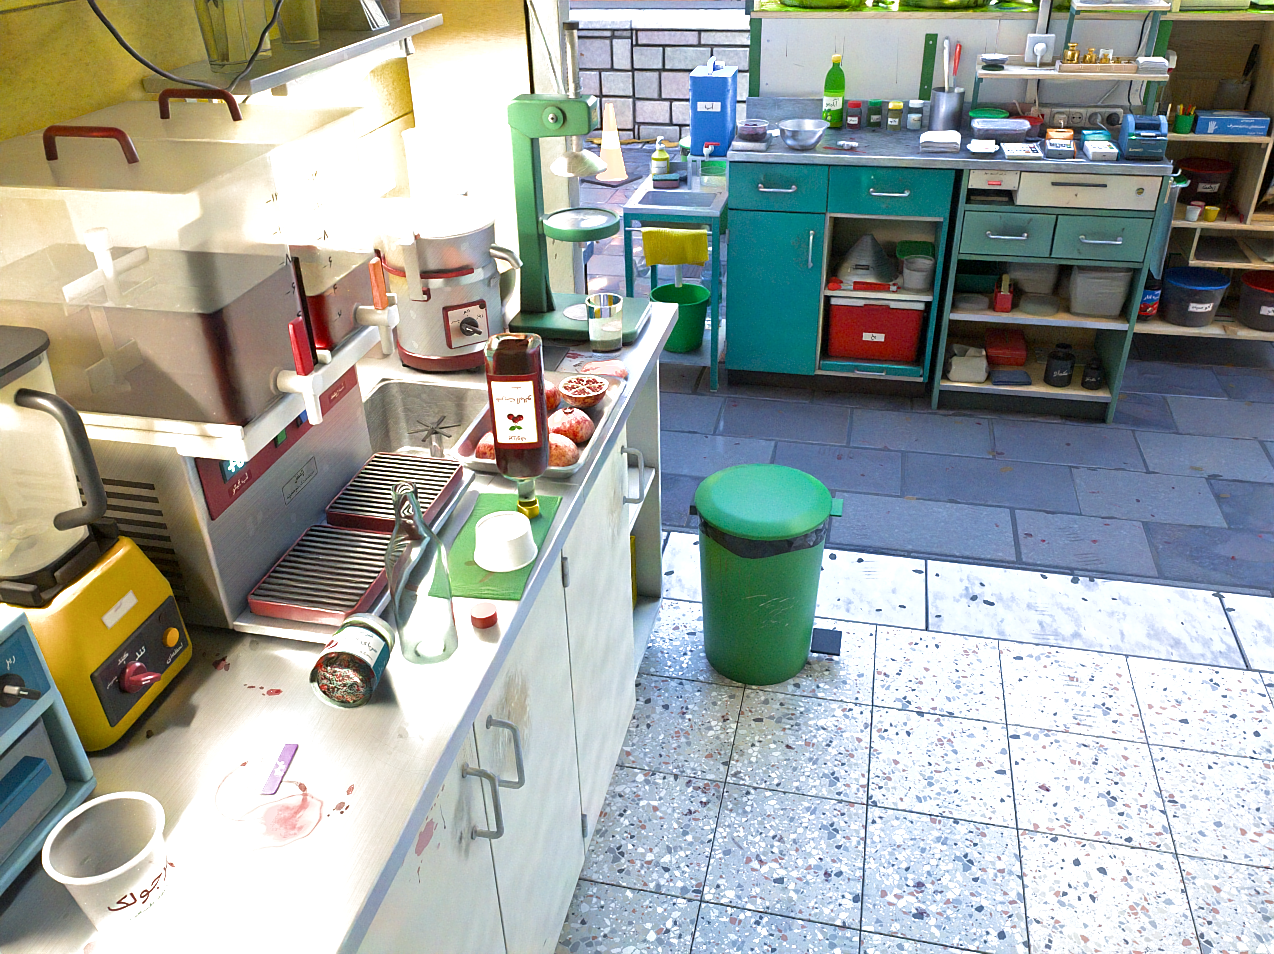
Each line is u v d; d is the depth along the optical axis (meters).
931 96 3.488
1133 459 3.342
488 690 1.229
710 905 1.965
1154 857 2.033
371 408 1.858
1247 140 3.492
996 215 3.281
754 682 2.473
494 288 1.904
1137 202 3.169
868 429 3.557
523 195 1.964
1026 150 3.218
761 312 3.641
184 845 1.009
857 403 3.727
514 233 2.359
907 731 2.339
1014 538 2.983
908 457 3.388
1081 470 3.290
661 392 3.846
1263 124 3.466
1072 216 3.231
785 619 2.372
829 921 1.929
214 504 1.199
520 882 1.529
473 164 2.297
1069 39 3.354
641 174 6.459
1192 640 2.580
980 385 3.601
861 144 3.407
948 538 2.986
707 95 3.529
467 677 1.206
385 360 1.977
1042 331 3.879
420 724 1.142
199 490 1.176
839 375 3.718
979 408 3.663
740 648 2.425
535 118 1.878
